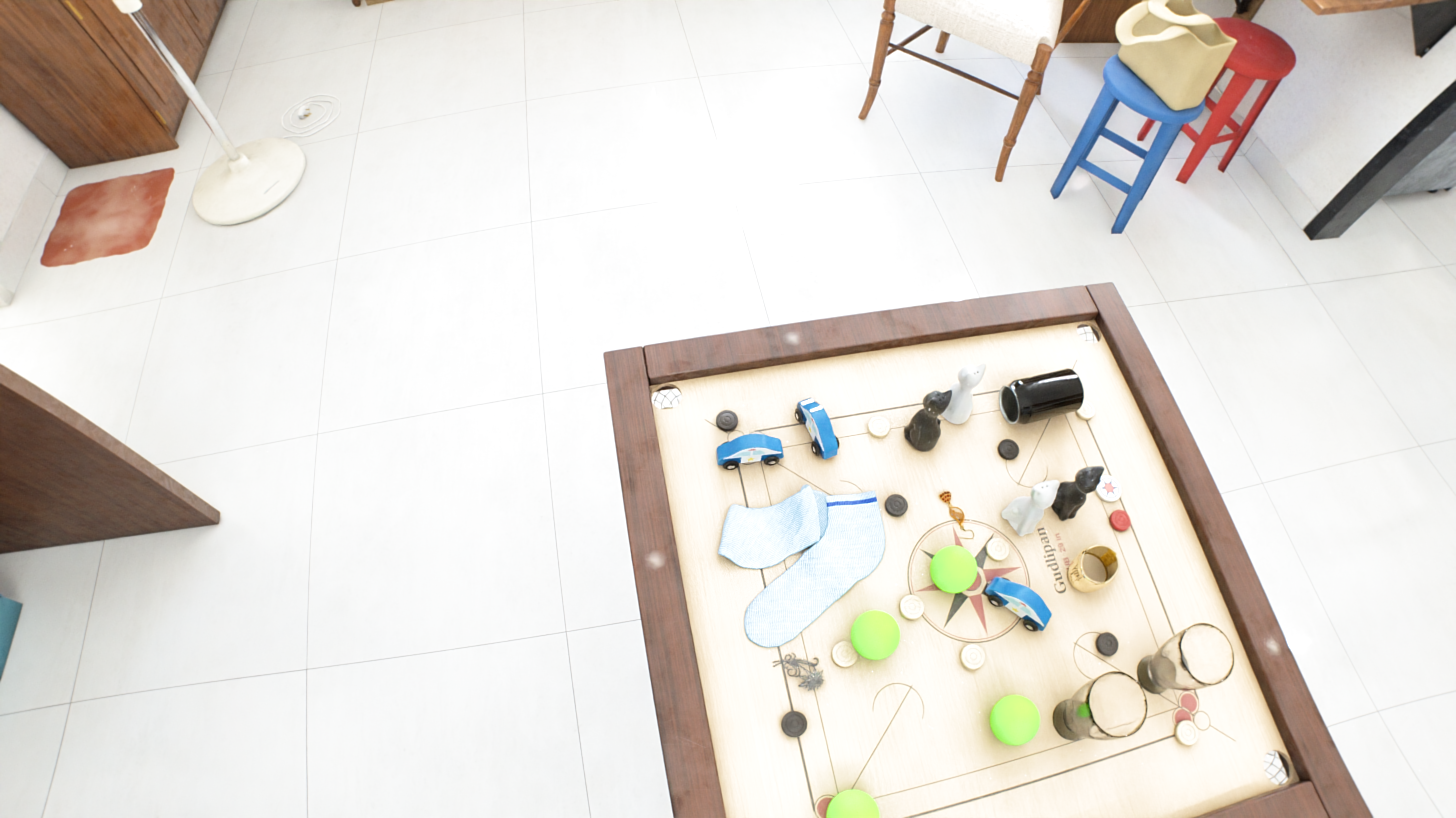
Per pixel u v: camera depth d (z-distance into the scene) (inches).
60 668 57.57
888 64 97.80
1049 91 96.44
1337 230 83.23
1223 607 36.31
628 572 63.31
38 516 57.13
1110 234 83.18
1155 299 78.58
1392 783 54.12
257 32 104.16
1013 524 38.33
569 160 87.27
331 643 59.65
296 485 66.62
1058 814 31.66
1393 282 81.42
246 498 65.87
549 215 82.81
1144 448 40.90
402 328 75.28
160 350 74.17
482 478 67.27
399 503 65.96
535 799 54.38
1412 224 86.62
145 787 53.23
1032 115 93.50
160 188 86.83
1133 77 70.78
